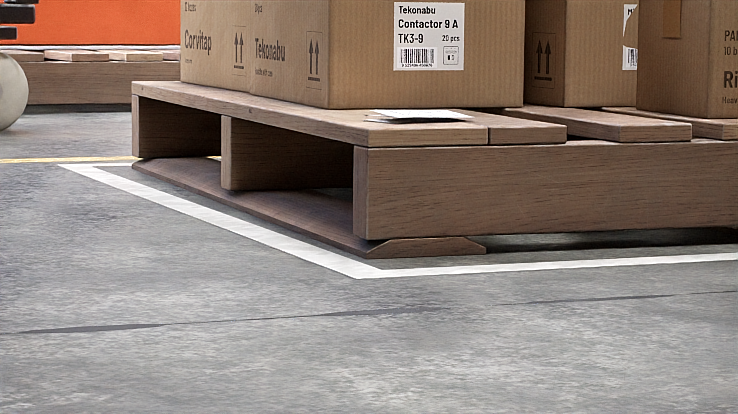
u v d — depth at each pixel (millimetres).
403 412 1356
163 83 3143
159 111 3184
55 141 3798
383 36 2475
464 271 2050
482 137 2176
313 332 1674
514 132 2189
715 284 1982
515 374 1497
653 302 1860
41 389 1421
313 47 2513
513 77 2543
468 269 2065
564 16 2549
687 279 2016
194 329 1682
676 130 2264
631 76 2595
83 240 2280
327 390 1428
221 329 1684
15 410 1348
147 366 1513
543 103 2612
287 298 1860
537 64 2625
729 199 2300
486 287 1945
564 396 1416
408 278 2001
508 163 2191
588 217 2235
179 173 2984
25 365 1512
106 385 1438
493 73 2533
